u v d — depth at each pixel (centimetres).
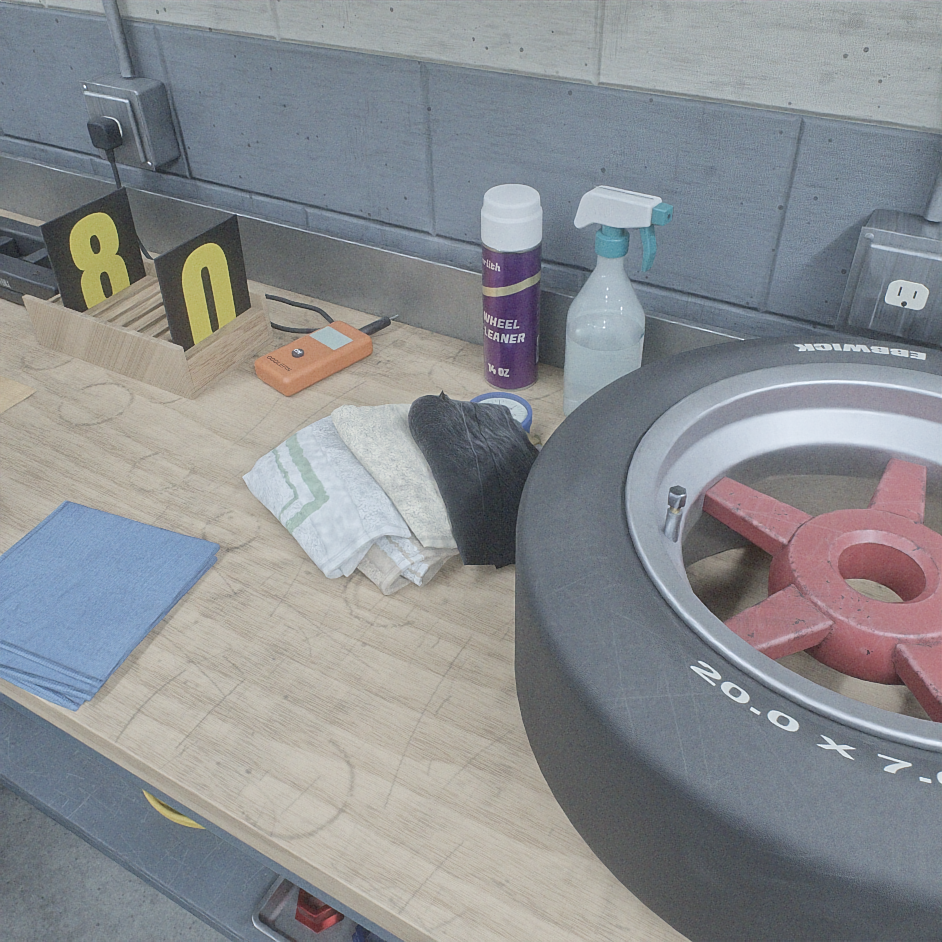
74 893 151.5
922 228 78.0
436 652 75.4
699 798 46.1
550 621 54.8
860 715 47.1
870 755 45.4
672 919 54.3
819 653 60.6
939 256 76.0
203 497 91.6
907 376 71.2
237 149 118.8
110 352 108.0
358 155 109.1
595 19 85.4
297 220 120.6
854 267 80.8
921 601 59.5
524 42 90.3
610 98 89.1
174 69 116.4
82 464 96.3
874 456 72.6
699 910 51.7
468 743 68.6
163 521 89.0
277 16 103.6
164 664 75.2
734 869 47.1
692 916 52.5
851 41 75.7
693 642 51.9
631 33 84.5
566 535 58.8
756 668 49.5
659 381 71.2
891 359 73.2
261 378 106.8
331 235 115.2
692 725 47.7
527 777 66.2
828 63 77.5
